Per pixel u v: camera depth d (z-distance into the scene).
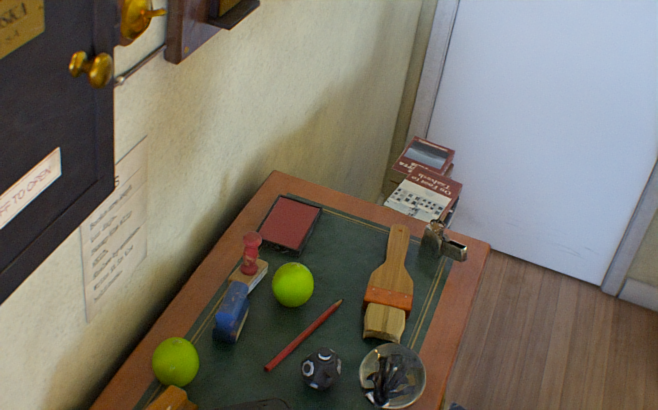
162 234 0.977
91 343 0.872
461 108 2.442
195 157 1.001
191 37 0.819
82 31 0.489
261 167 1.289
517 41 2.261
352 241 1.157
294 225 1.148
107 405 0.867
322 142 1.643
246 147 1.183
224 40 0.965
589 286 2.604
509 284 2.556
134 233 0.890
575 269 2.601
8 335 0.691
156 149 0.880
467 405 2.131
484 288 2.524
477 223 2.644
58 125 0.499
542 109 2.345
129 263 0.902
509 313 2.446
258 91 1.152
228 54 0.993
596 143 2.338
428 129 2.523
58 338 0.790
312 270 1.095
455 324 1.052
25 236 0.501
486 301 2.476
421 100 2.459
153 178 0.898
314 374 0.901
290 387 0.928
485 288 2.524
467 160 2.532
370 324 1.007
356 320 1.031
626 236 2.459
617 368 2.314
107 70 0.491
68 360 0.827
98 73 0.485
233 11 0.864
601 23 2.140
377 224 1.196
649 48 2.125
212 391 0.906
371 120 2.099
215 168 1.084
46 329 0.759
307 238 1.136
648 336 2.445
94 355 0.889
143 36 0.764
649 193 2.344
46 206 0.516
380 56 1.938
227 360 0.947
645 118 2.238
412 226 1.206
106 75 0.492
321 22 1.347
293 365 0.956
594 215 2.469
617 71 2.196
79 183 0.550
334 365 0.904
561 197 2.479
